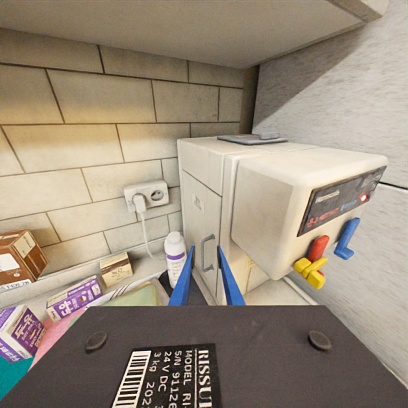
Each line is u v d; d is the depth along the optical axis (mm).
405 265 290
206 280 457
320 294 449
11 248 307
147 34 283
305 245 207
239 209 244
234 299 97
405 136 261
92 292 422
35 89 306
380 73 270
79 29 267
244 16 233
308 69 363
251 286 426
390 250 304
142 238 549
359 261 352
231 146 316
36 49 288
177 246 378
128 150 423
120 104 377
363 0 205
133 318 62
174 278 421
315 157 227
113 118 381
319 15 231
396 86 258
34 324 340
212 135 522
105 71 342
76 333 56
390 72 261
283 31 273
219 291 386
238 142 344
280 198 173
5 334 285
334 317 61
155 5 211
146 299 384
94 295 427
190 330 56
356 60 292
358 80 295
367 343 371
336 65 318
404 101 254
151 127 427
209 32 277
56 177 373
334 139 346
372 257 330
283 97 428
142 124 414
